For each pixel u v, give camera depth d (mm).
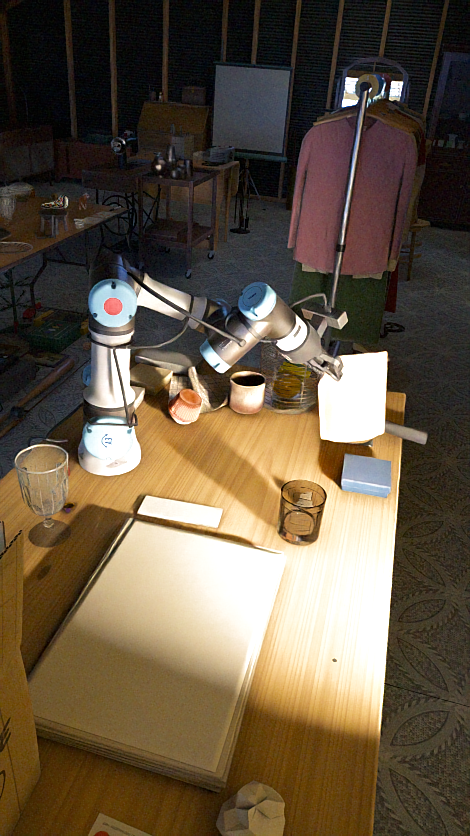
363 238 2637
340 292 2904
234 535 1122
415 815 1557
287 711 826
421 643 2025
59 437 1364
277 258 5821
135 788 728
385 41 7004
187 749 740
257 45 7387
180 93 7871
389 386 3640
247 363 3787
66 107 8338
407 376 3774
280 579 1025
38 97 8379
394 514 1205
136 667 834
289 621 959
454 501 2706
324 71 7330
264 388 1480
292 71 7337
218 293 4861
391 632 2056
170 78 7820
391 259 2712
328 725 813
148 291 984
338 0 6961
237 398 1466
